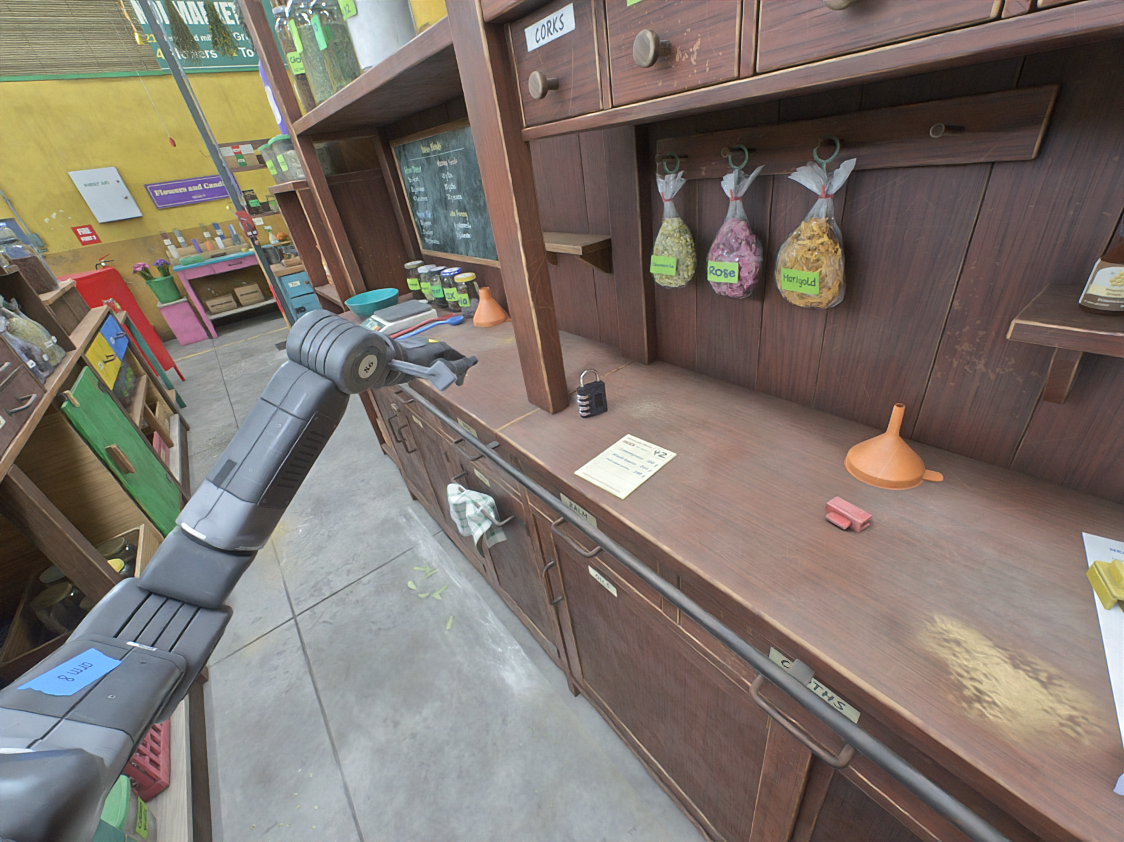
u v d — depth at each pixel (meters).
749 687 0.559
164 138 4.817
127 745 0.241
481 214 1.263
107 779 0.203
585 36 0.480
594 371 0.779
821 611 0.440
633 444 0.716
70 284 2.480
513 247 0.699
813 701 0.382
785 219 0.646
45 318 1.785
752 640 0.514
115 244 4.848
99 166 4.602
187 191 5.045
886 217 0.552
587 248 0.876
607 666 0.977
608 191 0.837
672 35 0.409
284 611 1.675
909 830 0.444
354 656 1.477
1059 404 0.501
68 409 1.510
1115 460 0.485
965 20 0.271
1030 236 0.464
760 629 0.454
